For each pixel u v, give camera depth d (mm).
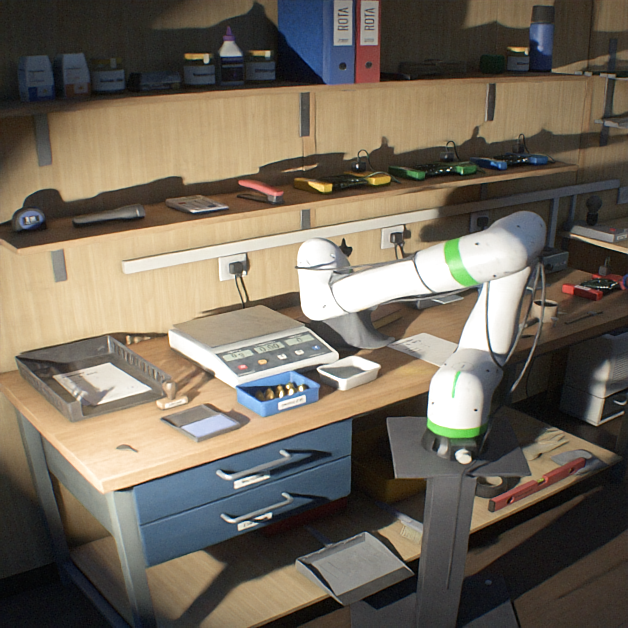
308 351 2131
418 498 2705
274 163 2340
